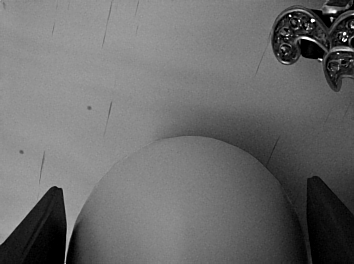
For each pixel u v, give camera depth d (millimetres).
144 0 168
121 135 190
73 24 176
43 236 140
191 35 170
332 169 179
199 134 184
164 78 178
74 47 180
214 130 182
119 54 177
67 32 178
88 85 185
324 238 141
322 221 142
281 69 168
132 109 185
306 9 142
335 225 134
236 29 166
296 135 176
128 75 180
